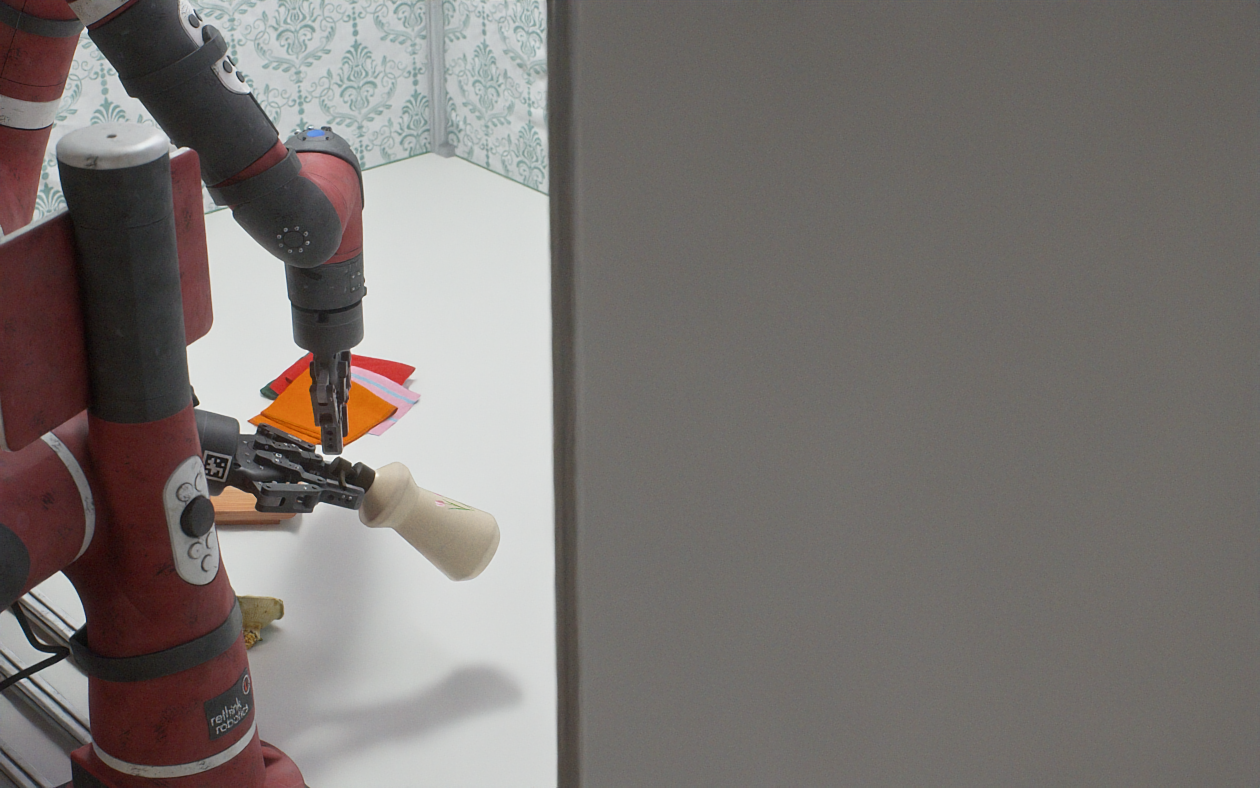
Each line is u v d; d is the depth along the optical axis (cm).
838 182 120.5
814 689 134.9
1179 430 152.6
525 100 328.6
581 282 110.3
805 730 135.7
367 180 337.1
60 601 228.5
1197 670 166.0
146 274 167.3
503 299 297.3
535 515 244.7
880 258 125.0
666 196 112.2
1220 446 157.0
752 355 120.6
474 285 301.4
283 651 220.2
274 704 211.9
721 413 120.6
